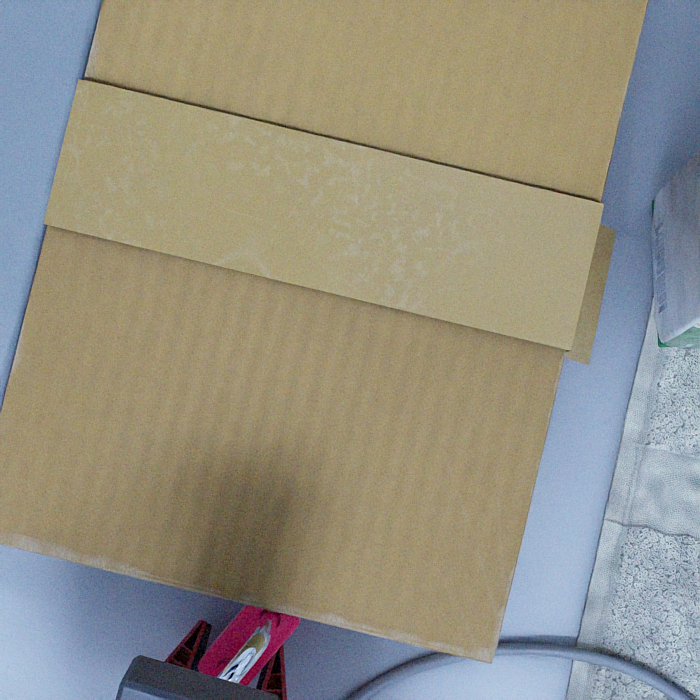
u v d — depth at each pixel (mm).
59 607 699
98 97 581
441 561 575
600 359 701
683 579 694
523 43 582
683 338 654
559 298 577
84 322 579
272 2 583
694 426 696
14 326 1005
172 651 698
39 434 577
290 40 582
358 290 578
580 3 582
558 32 582
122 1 584
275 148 580
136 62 583
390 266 578
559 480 699
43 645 699
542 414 578
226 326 579
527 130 581
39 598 699
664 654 693
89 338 579
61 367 579
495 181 579
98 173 580
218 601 699
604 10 582
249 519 576
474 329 579
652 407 696
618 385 701
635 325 702
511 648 691
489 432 577
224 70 583
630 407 697
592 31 581
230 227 579
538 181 581
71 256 581
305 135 580
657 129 704
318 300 580
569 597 698
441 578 575
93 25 1013
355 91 582
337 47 582
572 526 699
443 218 579
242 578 575
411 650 697
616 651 693
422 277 578
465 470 577
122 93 581
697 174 605
